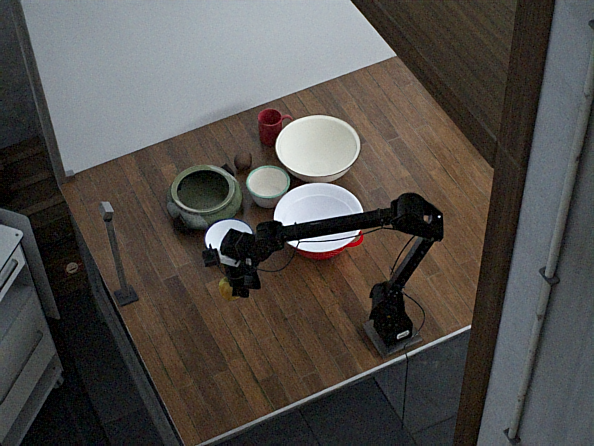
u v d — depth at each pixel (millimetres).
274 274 3612
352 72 4179
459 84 2055
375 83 4139
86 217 3785
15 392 3913
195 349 3445
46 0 3361
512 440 2384
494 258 2150
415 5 2197
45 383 4178
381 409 4200
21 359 3895
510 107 1875
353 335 3458
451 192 3801
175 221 3690
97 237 3730
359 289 3565
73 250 4404
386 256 3643
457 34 2140
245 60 3903
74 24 3471
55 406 4249
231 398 3333
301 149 3915
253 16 3779
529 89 1796
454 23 2160
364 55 4151
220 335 3474
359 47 4110
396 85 4129
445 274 3590
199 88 3898
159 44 3681
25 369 3943
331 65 4110
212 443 3293
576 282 1914
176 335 3479
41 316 3960
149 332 3488
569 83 1703
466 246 3657
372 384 4269
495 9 2183
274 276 3607
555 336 2061
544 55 1731
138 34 3613
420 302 3526
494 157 2001
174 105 3901
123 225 3758
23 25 3349
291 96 4110
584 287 1894
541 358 2149
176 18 3637
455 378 4273
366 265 3623
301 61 4028
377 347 3411
